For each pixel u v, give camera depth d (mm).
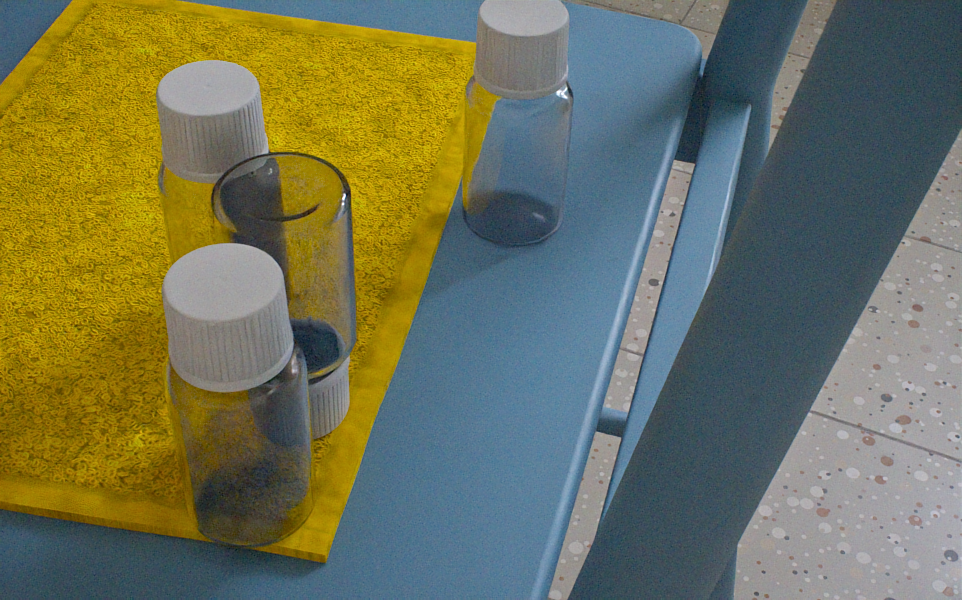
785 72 1419
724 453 274
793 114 231
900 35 205
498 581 397
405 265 493
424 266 492
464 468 429
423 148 545
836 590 940
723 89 610
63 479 415
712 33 1473
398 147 545
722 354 260
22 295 474
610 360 469
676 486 287
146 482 415
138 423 432
